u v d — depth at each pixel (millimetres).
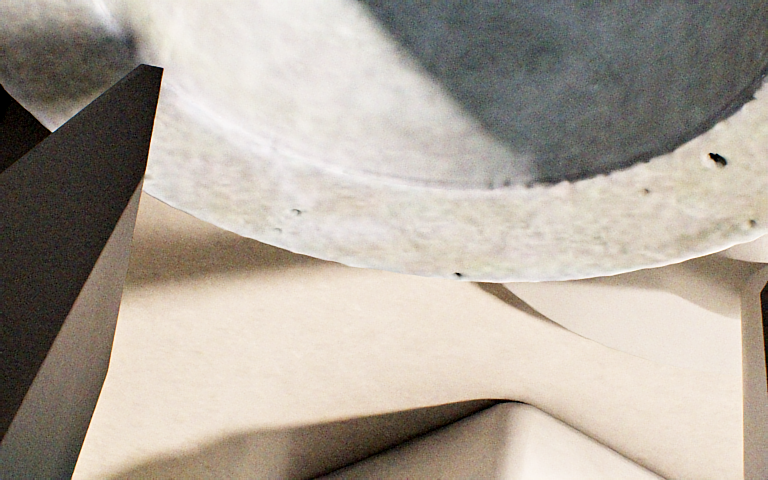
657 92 151
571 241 159
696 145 143
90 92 150
